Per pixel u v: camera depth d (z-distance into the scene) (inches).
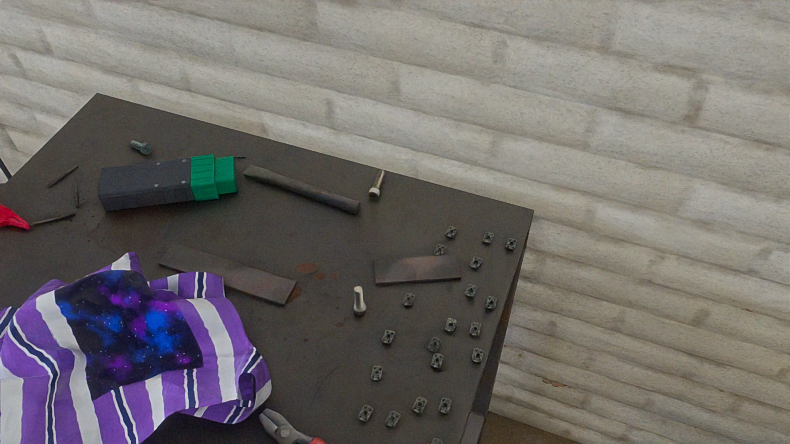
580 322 51.23
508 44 35.51
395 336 35.32
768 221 37.66
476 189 44.24
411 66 39.02
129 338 34.21
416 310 36.31
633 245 43.17
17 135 61.10
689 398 52.95
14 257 38.96
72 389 32.72
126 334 34.13
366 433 32.03
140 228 40.20
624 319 48.92
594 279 46.63
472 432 59.30
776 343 44.73
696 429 56.25
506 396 64.07
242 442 31.85
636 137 36.64
